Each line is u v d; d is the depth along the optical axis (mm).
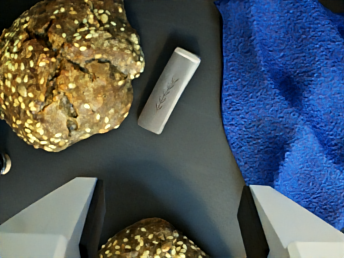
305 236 82
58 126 177
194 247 209
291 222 87
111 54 174
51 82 160
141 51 192
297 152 200
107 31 170
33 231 68
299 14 167
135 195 216
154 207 219
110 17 174
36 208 77
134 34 184
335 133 197
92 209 86
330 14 177
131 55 181
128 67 185
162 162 214
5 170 196
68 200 82
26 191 205
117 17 180
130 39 182
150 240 197
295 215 91
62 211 77
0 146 196
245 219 102
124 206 216
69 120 180
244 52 192
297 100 187
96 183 95
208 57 204
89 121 186
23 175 203
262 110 202
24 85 157
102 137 206
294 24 172
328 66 174
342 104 186
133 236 198
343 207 205
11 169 201
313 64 178
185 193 220
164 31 197
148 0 191
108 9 173
